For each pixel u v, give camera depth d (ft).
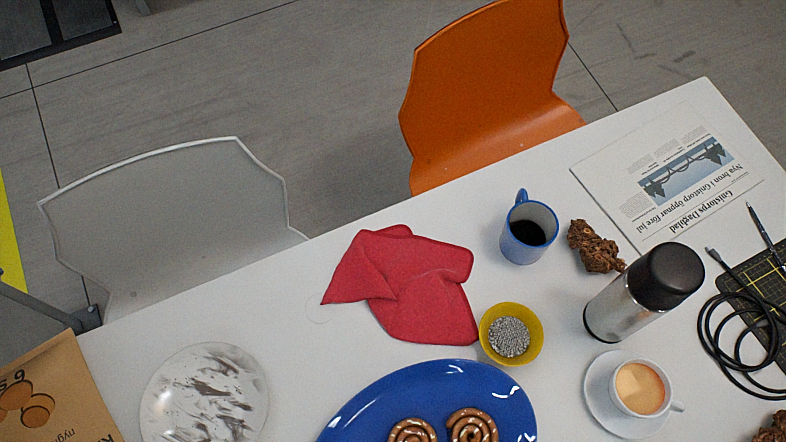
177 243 3.956
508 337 2.987
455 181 3.458
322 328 3.099
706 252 3.290
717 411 2.948
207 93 6.573
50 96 6.537
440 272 3.152
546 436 2.892
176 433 2.870
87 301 5.602
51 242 5.841
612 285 2.721
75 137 6.329
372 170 6.196
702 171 3.471
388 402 2.914
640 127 3.591
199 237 3.997
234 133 6.366
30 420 2.807
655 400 2.770
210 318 3.116
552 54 4.315
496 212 3.379
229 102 6.527
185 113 6.464
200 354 3.002
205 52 6.802
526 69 4.363
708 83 3.754
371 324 3.110
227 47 6.834
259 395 2.921
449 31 3.665
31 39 6.812
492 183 3.454
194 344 3.004
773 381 3.010
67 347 2.943
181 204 3.676
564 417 2.929
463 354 3.050
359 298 3.125
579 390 2.982
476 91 4.313
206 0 7.117
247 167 3.543
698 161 3.498
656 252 2.360
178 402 2.928
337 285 3.162
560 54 4.336
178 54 6.787
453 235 3.319
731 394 2.982
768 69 6.761
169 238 3.894
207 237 4.021
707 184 3.436
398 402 2.919
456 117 4.393
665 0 7.170
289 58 6.779
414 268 3.212
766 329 3.107
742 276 3.224
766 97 6.605
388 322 3.055
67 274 5.709
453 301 3.140
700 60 6.808
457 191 3.431
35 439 2.819
